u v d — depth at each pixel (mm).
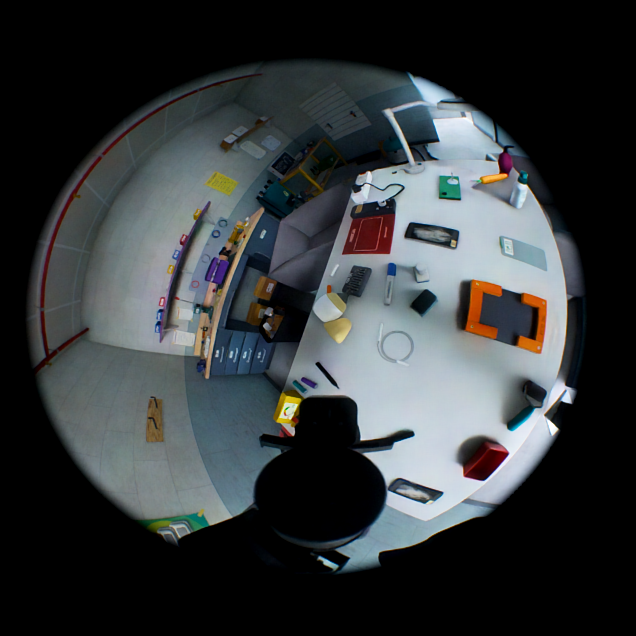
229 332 1377
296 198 1423
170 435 475
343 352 389
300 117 789
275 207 1544
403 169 300
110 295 707
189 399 898
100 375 399
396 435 226
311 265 822
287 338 1305
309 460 50
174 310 1346
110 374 501
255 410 1138
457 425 142
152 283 1079
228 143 785
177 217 1026
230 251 1492
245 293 1975
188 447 471
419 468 145
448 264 231
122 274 775
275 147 1288
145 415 479
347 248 446
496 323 139
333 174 1996
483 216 143
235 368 1513
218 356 1340
